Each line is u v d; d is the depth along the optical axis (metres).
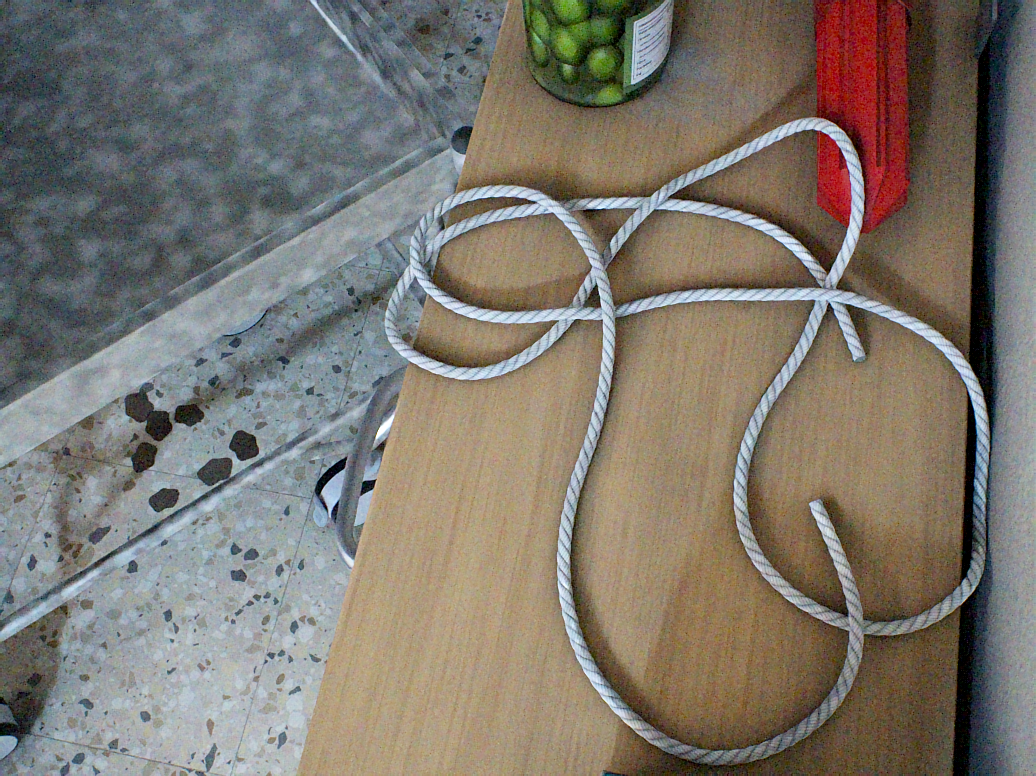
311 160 0.971
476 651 0.476
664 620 0.478
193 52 1.032
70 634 1.508
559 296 0.550
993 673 0.460
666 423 0.518
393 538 0.499
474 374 0.527
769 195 0.570
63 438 1.637
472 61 1.914
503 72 0.613
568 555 0.487
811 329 0.529
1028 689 0.417
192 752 1.433
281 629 1.499
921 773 0.446
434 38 1.941
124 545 1.267
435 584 0.489
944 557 0.484
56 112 1.008
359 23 0.952
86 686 1.476
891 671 0.464
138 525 1.573
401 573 0.492
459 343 0.541
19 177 0.978
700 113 0.595
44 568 1.551
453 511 0.504
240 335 1.699
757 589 0.482
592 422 0.514
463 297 0.552
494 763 0.455
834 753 0.451
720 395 0.523
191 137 0.988
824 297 0.527
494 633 0.479
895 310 0.527
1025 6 0.576
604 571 0.489
